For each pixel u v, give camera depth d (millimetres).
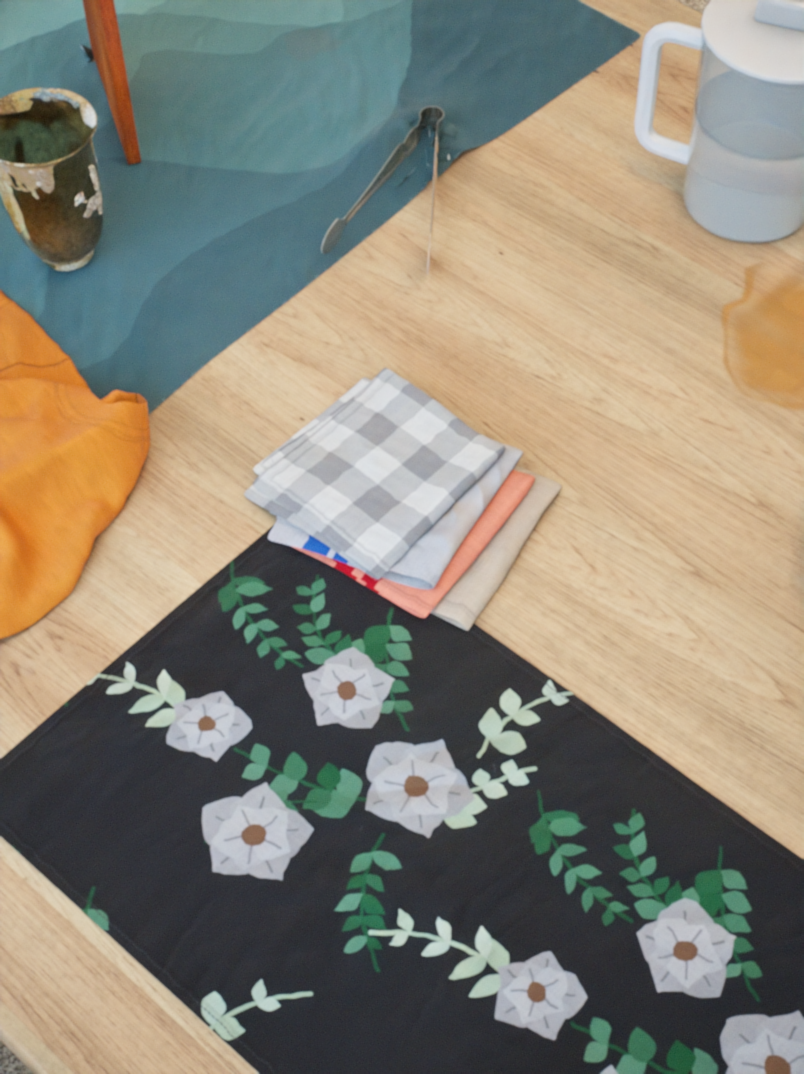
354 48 1274
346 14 1301
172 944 822
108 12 1079
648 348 1078
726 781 881
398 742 894
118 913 832
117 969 815
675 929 828
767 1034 794
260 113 1225
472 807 870
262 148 1200
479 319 1094
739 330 1089
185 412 1042
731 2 1059
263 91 1241
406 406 1024
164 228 1147
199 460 1018
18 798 872
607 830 861
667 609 950
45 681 918
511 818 866
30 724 901
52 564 961
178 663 925
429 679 919
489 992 807
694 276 1120
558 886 842
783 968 815
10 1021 798
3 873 846
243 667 923
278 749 891
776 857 852
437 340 1082
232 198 1166
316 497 981
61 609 948
